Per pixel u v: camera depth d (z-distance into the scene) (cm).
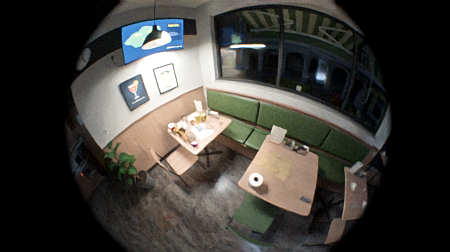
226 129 162.9
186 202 104.7
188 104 180.1
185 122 136.5
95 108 38.7
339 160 85.5
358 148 49.2
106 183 74.8
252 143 135.9
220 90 169.1
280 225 67.9
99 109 45.2
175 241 48.6
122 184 97.0
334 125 77.0
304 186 54.8
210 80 175.4
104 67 33.3
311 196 45.4
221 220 86.0
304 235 38.9
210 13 84.5
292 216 73.5
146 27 47.8
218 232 71.1
